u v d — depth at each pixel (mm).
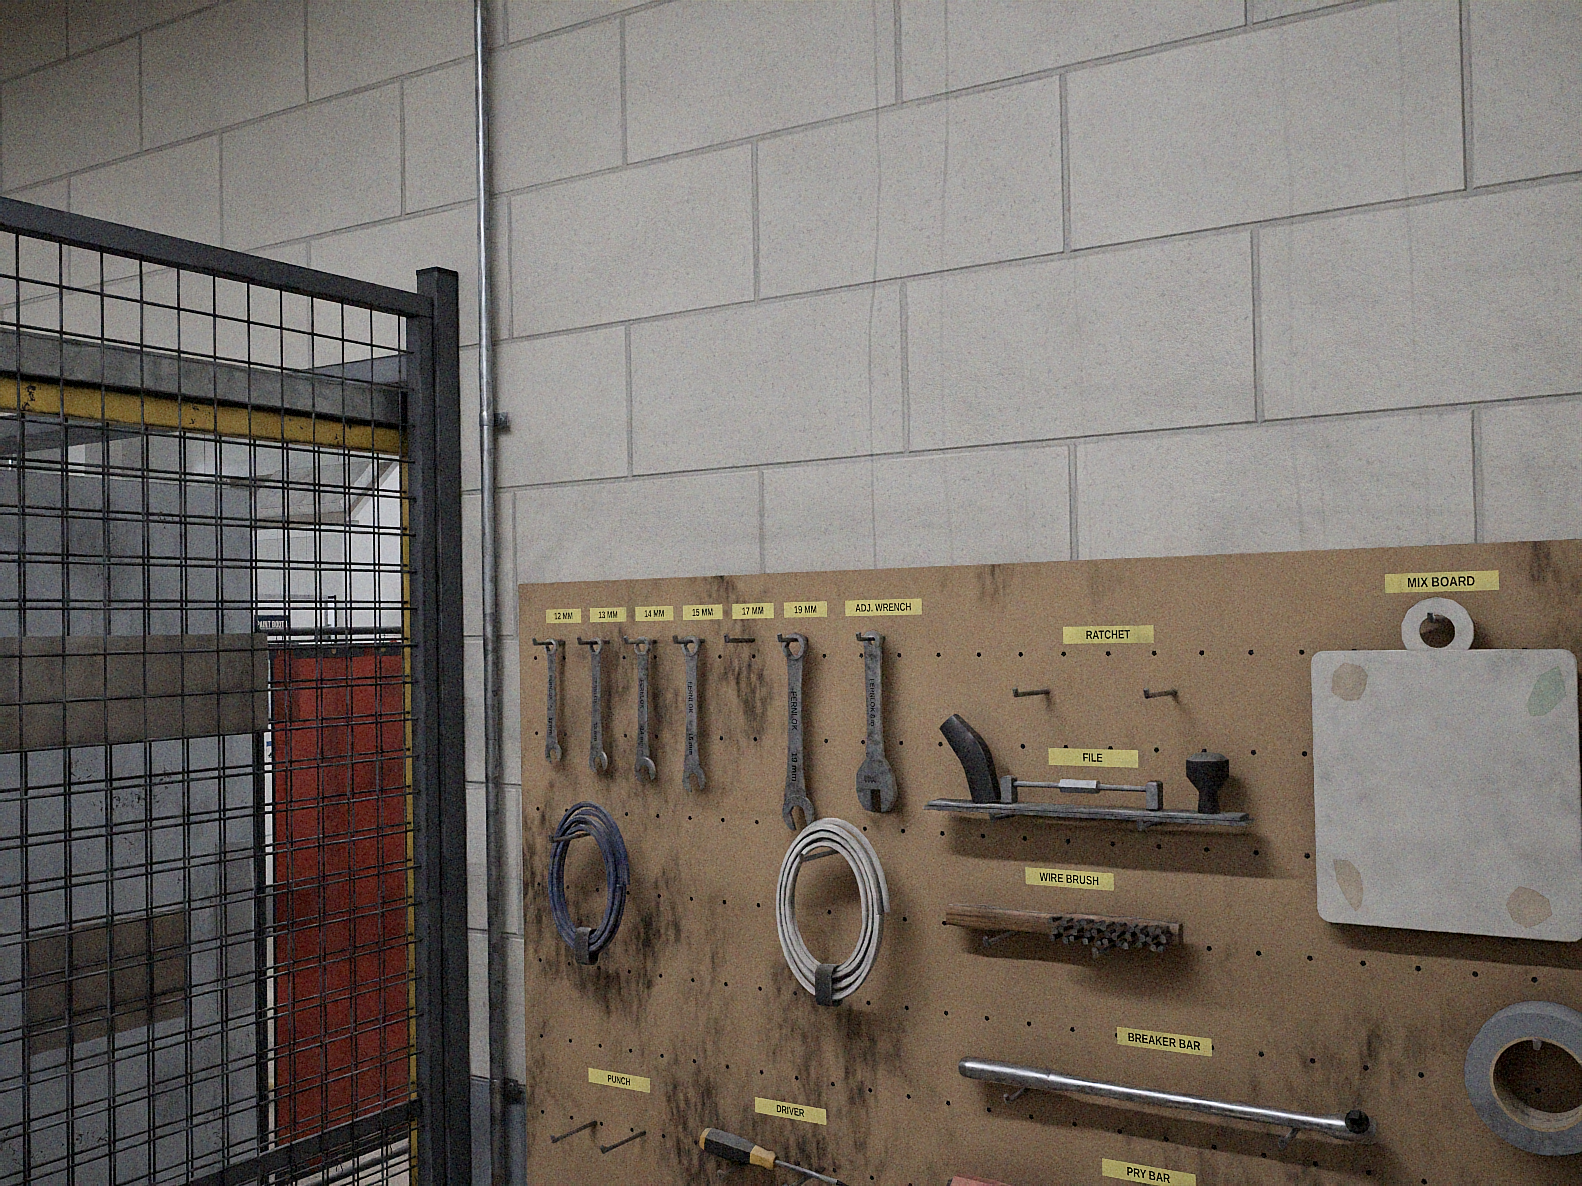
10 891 3185
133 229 1735
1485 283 1450
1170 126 1614
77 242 1683
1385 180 1499
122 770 3419
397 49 2230
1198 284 1597
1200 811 1520
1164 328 1616
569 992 2013
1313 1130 1471
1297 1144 1514
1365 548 1485
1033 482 1693
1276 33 1556
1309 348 1536
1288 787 1522
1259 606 1538
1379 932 1475
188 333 2480
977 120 1733
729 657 1882
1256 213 1565
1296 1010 1516
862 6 1814
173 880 3525
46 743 1658
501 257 2118
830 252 1835
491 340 2098
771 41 1883
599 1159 1984
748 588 1868
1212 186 1590
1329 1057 1498
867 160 1809
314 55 2325
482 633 2131
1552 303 1419
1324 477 1527
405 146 2219
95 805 3359
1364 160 1509
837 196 1831
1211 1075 1560
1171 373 1611
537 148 2084
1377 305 1502
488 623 2082
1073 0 1673
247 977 3693
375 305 2036
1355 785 1461
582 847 2003
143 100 2548
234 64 2424
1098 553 1652
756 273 1892
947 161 1753
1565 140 1415
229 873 3657
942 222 1756
